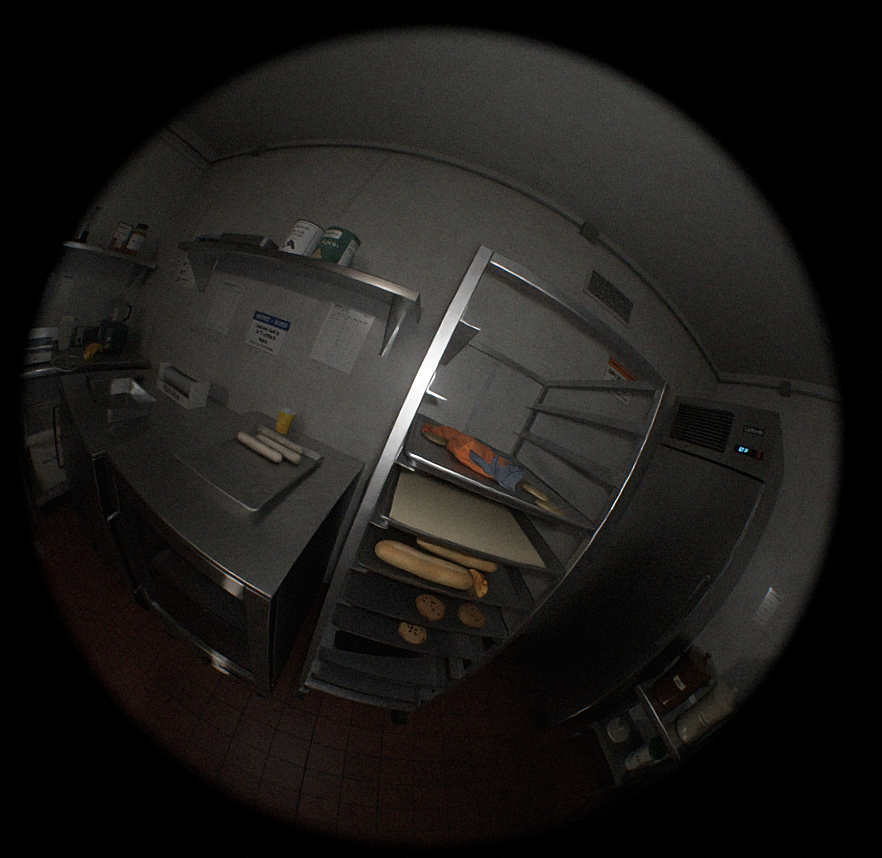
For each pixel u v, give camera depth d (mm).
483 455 638
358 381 1037
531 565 461
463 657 531
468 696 906
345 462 988
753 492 366
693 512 653
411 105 420
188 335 931
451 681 593
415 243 912
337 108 413
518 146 565
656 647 481
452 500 696
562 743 529
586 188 638
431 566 507
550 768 352
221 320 933
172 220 675
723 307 607
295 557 424
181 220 700
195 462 474
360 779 276
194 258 679
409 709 649
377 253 917
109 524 234
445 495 710
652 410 416
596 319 364
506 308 986
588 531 479
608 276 942
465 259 935
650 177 330
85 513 267
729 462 532
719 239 302
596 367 1045
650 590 690
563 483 1162
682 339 1006
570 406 1082
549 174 671
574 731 608
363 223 876
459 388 1055
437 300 974
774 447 301
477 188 839
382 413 1068
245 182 715
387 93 331
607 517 448
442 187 837
